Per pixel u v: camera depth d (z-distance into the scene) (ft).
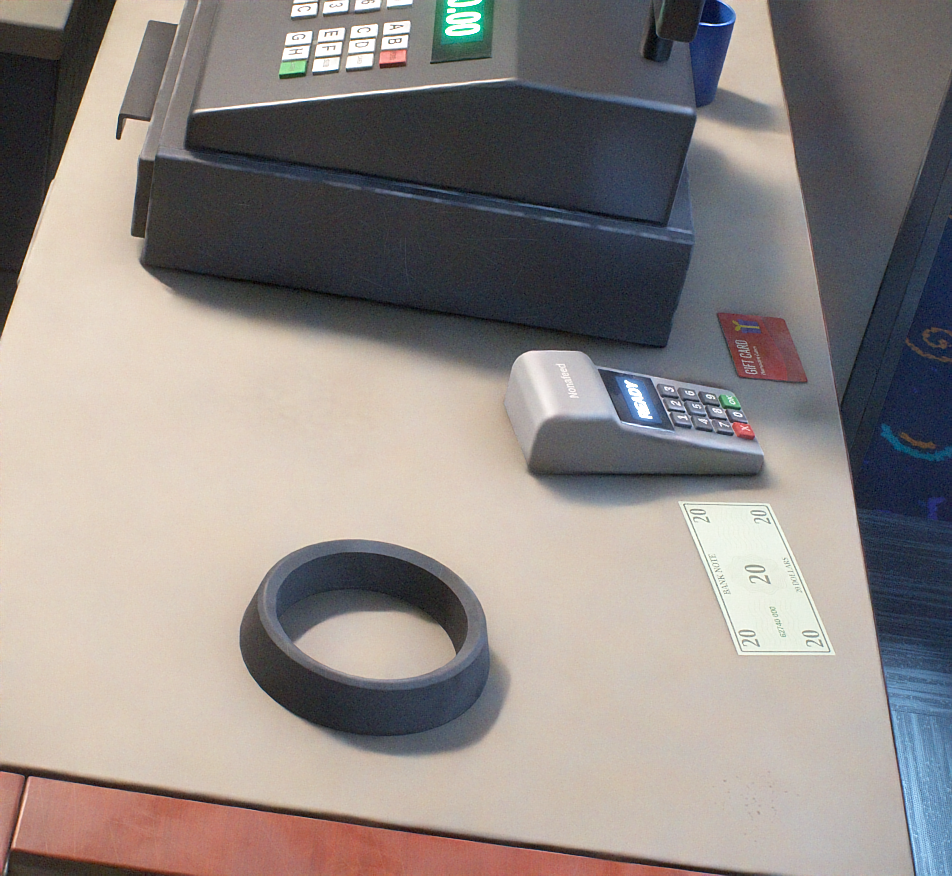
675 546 5.242
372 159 5.595
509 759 4.606
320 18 5.861
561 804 4.531
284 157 5.597
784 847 4.540
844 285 9.842
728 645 5.000
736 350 5.917
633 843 4.479
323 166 5.611
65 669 4.584
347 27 5.800
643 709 4.791
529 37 5.652
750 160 6.741
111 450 5.159
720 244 6.330
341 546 4.873
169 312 5.620
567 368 5.415
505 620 4.938
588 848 4.452
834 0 9.075
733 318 6.037
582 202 5.652
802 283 6.245
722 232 6.384
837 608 5.166
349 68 5.599
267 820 4.360
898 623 10.207
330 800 4.430
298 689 4.581
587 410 5.295
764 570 5.217
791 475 5.536
